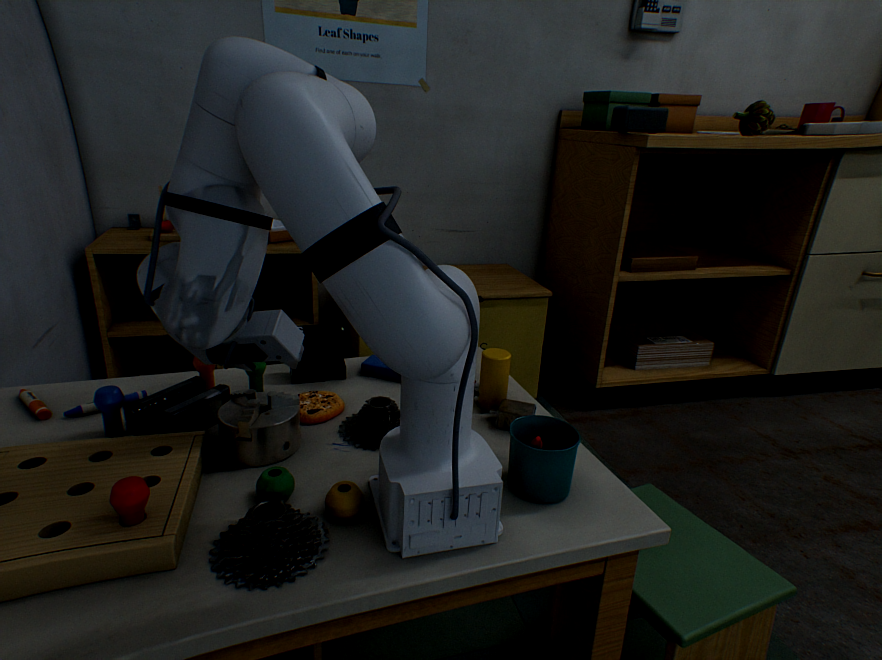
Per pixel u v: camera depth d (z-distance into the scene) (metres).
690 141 1.670
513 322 1.864
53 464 0.668
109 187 1.796
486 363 0.874
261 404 0.769
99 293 1.609
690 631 0.810
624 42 2.082
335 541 0.612
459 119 2.012
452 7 1.886
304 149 0.430
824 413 2.096
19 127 1.382
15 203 1.310
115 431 0.779
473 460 0.630
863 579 1.353
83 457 0.682
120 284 1.823
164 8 1.687
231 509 0.654
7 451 0.692
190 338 0.587
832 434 1.956
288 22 1.774
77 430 0.795
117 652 0.490
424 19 1.874
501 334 1.867
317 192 0.436
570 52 2.040
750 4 2.167
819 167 1.915
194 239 0.541
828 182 1.910
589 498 0.704
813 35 2.279
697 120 2.246
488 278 1.975
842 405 2.166
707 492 1.603
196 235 0.540
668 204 2.352
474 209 2.139
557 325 2.187
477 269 2.086
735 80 2.253
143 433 0.762
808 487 1.660
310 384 0.955
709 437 1.886
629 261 1.887
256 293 2.015
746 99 2.294
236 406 0.760
